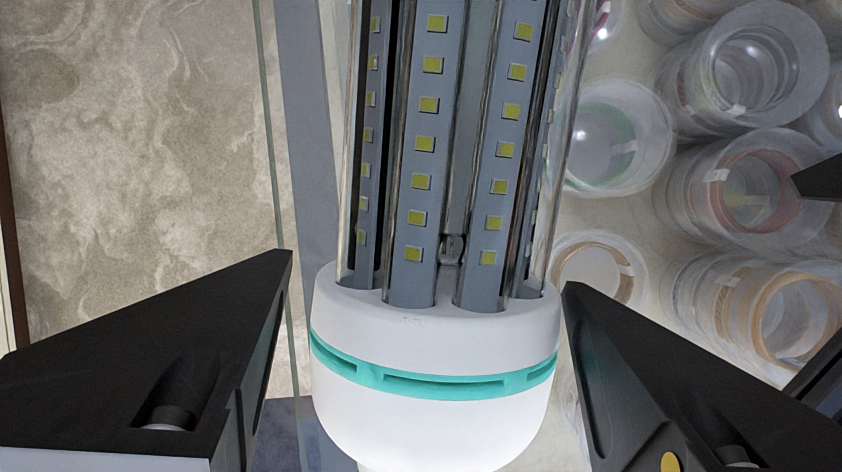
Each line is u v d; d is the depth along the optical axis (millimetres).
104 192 1311
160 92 1297
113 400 71
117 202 1311
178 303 95
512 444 118
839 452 85
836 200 97
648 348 107
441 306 113
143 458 61
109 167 1308
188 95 1295
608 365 108
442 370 107
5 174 1303
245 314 95
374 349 109
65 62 1302
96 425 66
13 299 1293
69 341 81
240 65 1288
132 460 61
